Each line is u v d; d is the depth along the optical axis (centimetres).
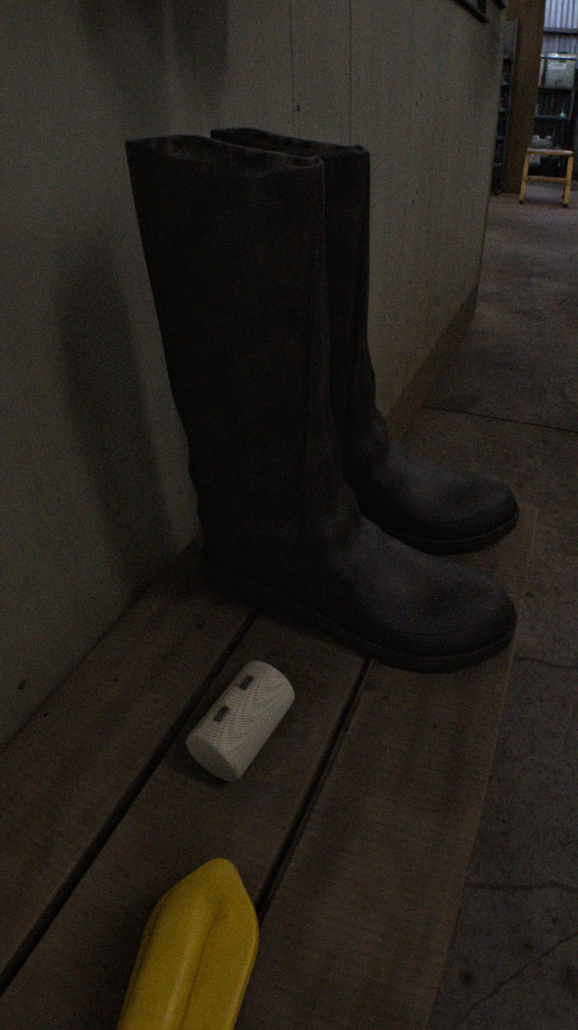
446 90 124.3
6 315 35.9
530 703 90.6
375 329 113.0
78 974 29.3
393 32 86.0
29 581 43.2
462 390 185.0
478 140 173.0
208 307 35.6
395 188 104.9
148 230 34.8
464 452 153.7
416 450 155.3
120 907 32.4
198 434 43.3
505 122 539.4
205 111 49.0
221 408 40.3
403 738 41.4
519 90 519.7
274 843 35.6
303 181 31.4
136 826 36.6
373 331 112.0
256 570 49.7
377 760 40.1
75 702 44.6
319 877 33.8
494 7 157.3
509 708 90.1
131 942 30.8
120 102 39.7
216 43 47.6
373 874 33.8
